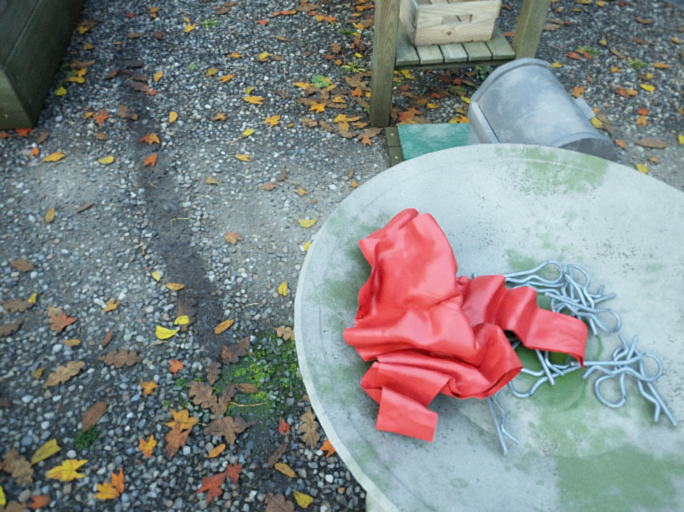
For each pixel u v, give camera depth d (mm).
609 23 2398
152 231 1558
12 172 1723
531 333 526
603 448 469
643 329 548
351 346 496
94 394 1233
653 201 608
